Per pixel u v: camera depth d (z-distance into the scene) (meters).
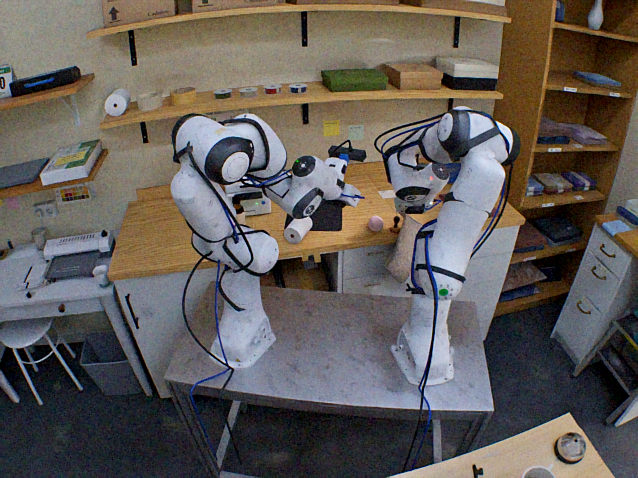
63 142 1.676
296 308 1.429
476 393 1.122
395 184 1.325
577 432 0.883
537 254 2.289
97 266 1.602
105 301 1.641
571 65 2.007
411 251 1.688
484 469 0.836
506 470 0.826
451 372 1.181
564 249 2.328
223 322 1.236
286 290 1.505
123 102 1.482
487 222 1.753
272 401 1.151
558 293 2.535
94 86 1.586
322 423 1.934
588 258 1.966
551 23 1.502
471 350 1.259
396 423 1.925
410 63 1.868
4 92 1.376
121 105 1.486
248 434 1.874
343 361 1.238
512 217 1.790
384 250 1.711
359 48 1.781
